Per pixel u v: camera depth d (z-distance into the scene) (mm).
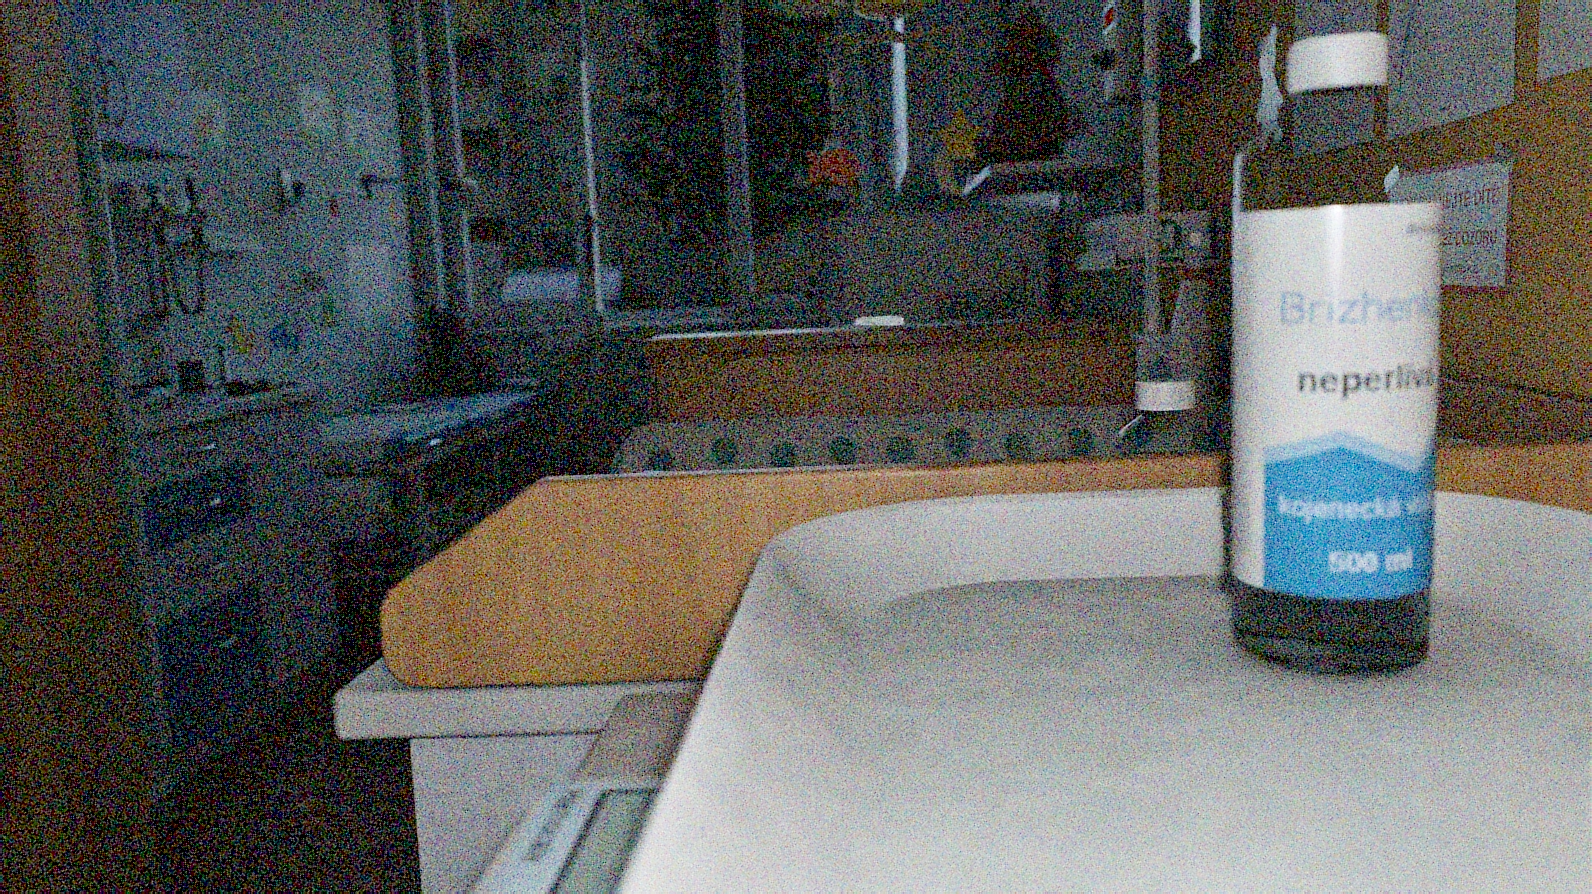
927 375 1557
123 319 3477
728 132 5703
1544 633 454
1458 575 514
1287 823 313
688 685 640
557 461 5779
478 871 662
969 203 5408
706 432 1237
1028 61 2178
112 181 3454
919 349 1933
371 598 4583
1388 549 406
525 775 654
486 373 5539
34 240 1991
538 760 652
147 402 2802
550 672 642
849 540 545
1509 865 288
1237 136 1511
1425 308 400
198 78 3920
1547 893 275
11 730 2100
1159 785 340
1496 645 447
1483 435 882
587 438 5757
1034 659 454
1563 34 804
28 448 2024
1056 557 568
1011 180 2326
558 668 641
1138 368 1534
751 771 304
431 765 656
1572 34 794
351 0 5117
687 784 263
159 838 2587
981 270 2923
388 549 4059
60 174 2061
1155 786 339
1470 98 928
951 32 1441
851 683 430
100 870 2110
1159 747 366
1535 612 467
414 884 2324
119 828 2149
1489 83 899
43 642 2078
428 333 5407
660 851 232
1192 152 1720
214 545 2962
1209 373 1396
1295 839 305
